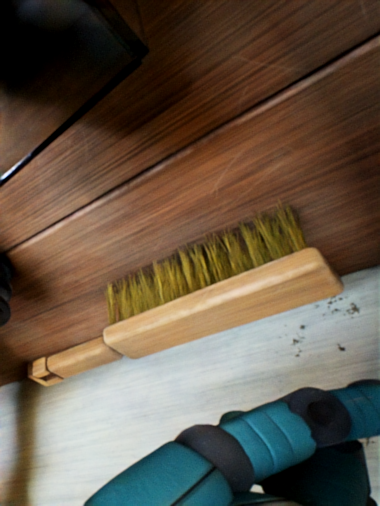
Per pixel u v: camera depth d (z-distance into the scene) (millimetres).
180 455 129
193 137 264
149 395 421
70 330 451
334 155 270
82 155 278
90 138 268
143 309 362
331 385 328
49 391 511
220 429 135
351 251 335
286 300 287
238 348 384
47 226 331
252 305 294
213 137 264
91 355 366
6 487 491
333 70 231
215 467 126
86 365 379
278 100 245
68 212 318
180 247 341
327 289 276
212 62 230
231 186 292
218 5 210
